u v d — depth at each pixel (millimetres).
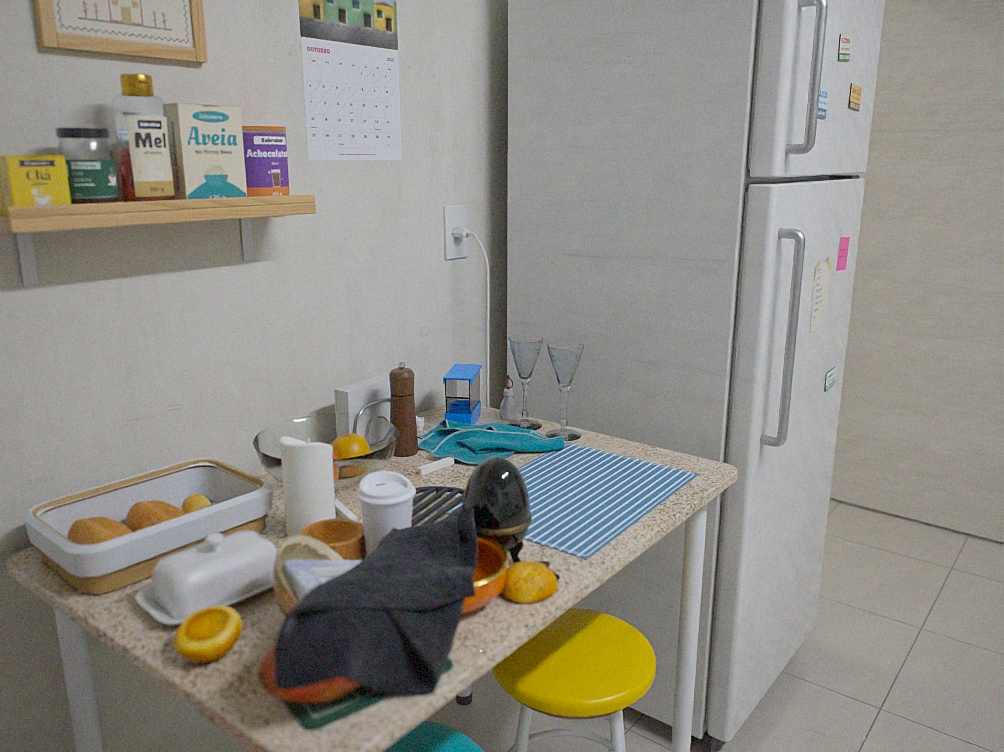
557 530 1244
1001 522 2842
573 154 1723
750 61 1461
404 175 1688
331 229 1559
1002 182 2646
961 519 2924
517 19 1743
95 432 1257
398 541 1040
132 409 1299
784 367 1565
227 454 1454
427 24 1673
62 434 1218
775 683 2100
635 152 1634
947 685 2092
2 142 1094
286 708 845
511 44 1765
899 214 2863
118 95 1127
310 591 861
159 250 1293
